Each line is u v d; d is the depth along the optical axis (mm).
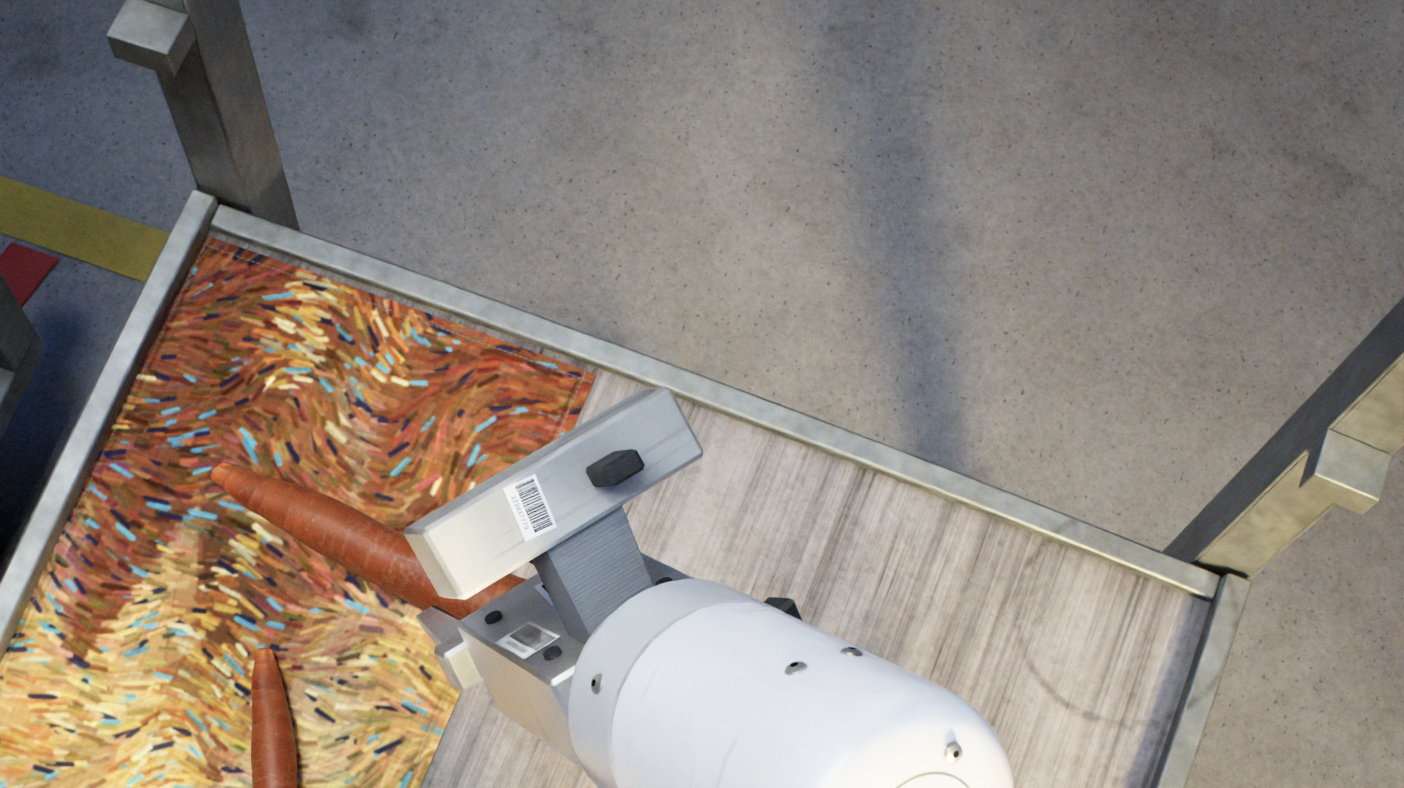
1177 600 993
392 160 1725
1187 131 1736
